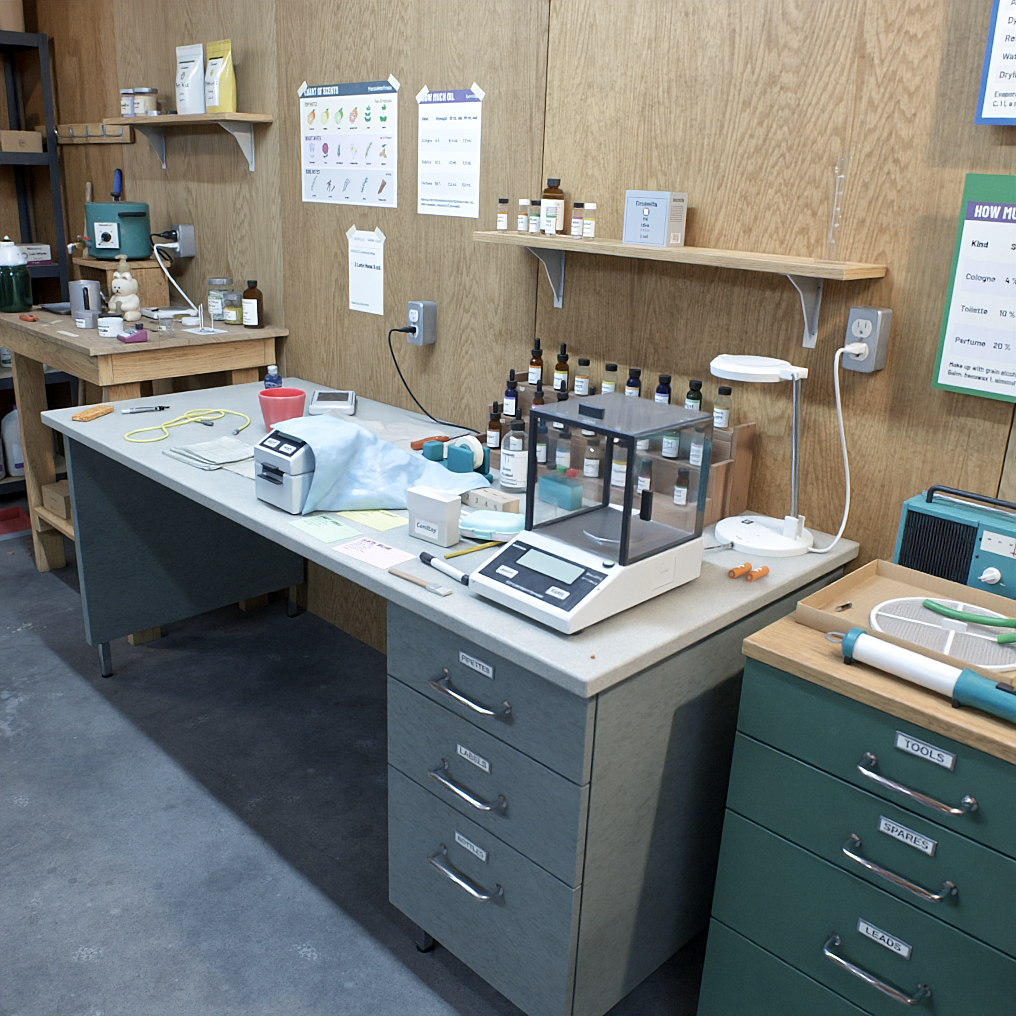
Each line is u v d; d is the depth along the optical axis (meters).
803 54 1.607
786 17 1.614
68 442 2.422
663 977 1.726
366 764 2.326
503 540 1.623
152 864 1.956
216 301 2.956
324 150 2.580
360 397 2.669
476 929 1.536
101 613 2.601
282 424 1.776
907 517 1.527
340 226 2.599
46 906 1.828
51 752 2.315
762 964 1.419
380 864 1.988
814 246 1.665
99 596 2.584
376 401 2.629
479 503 1.805
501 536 1.619
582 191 1.997
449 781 1.505
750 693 1.338
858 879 1.273
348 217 2.566
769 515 1.838
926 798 1.138
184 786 2.212
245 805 2.155
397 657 1.537
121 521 2.576
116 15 3.252
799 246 1.684
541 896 1.400
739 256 1.625
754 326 1.780
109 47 3.332
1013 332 1.438
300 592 3.137
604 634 1.331
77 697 2.561
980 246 1.446
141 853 1.986
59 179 3.773
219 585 2.846
